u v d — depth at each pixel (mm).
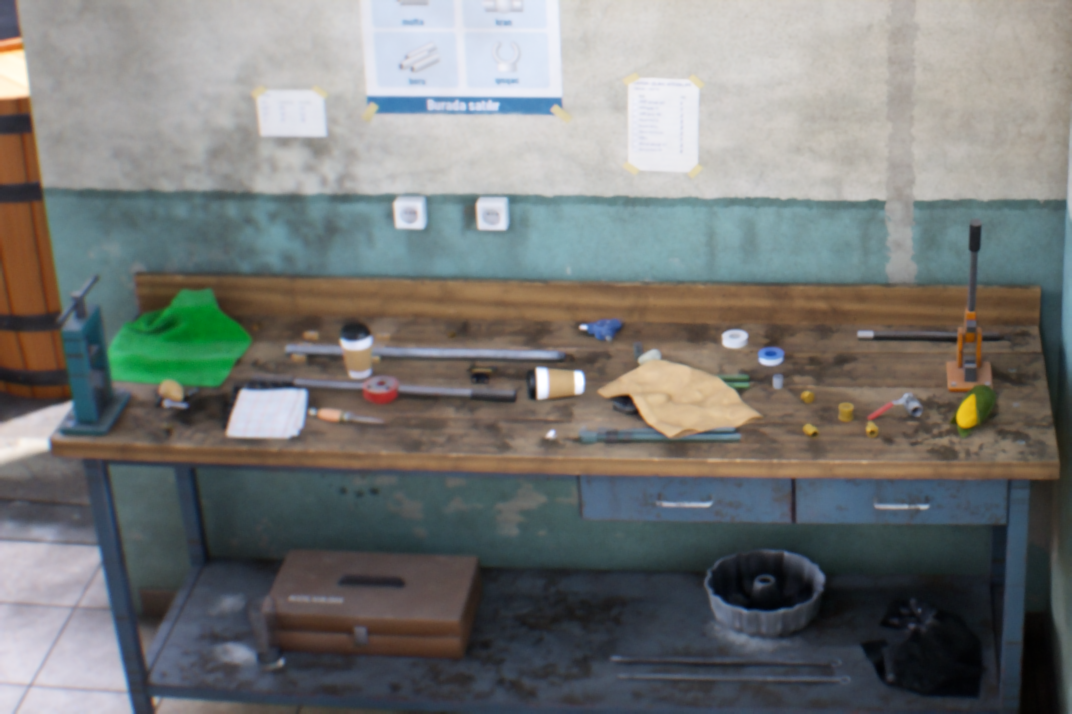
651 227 4421
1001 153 4374
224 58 4265
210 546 4704
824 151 4365
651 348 4354
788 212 4414
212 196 4379
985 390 4088
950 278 4477
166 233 4409
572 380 4121
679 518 4016
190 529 4582
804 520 4022
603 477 3980
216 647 4307
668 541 4708
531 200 4394
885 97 4324
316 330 4388
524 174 4372
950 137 4359
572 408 4099
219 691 4170
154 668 4219
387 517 4677
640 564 4730
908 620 4453
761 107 4327
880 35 4274
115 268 4438
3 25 9017
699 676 4274
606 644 4391
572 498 4663
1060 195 4411
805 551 4723
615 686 4249
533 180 4378
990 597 4599
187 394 4066
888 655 4276
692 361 4303
